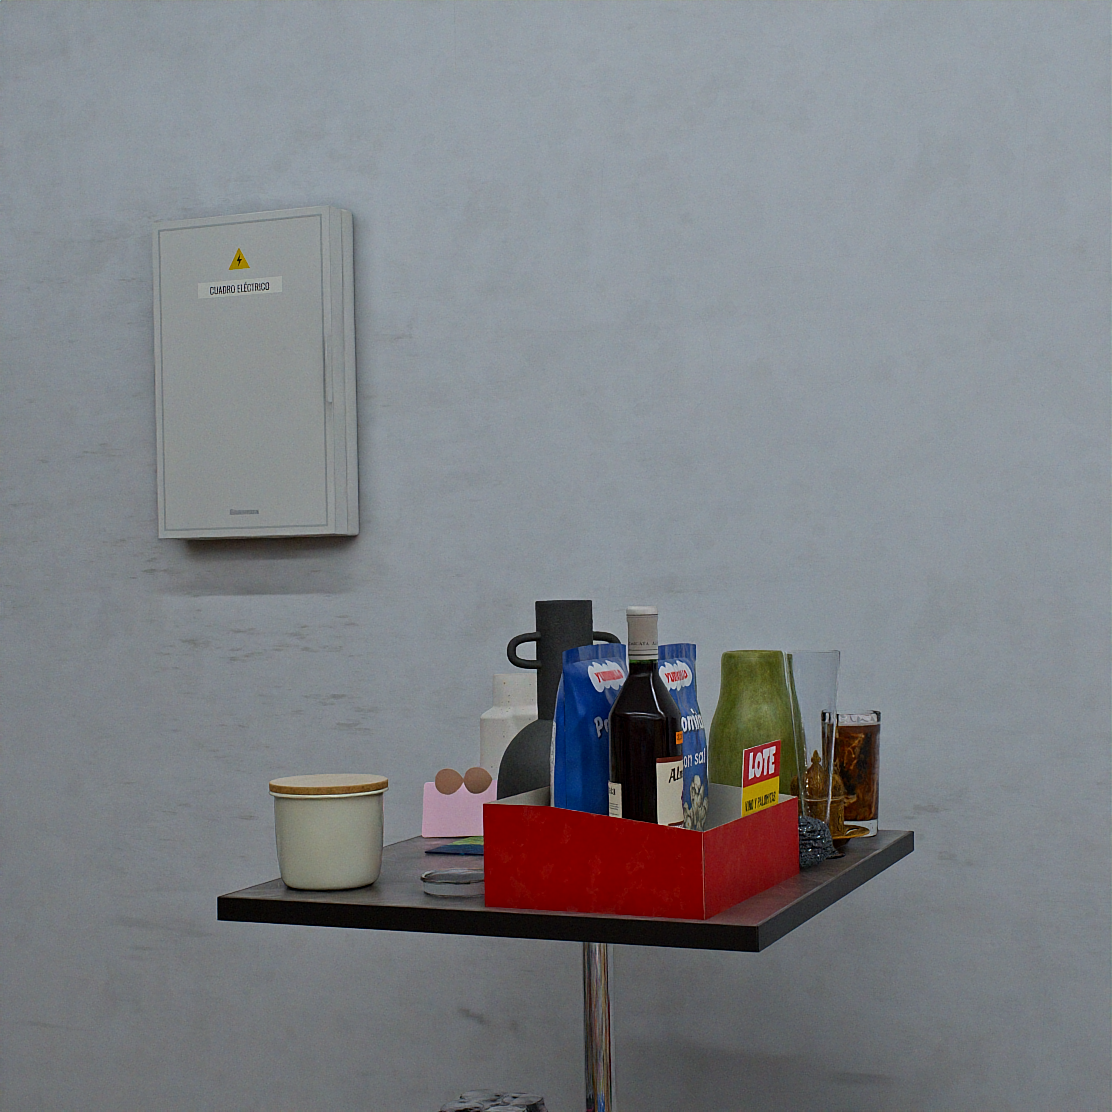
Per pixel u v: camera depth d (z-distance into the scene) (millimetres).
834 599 2726
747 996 2777
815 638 2736
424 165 2969
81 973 3219
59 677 3233
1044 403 2614
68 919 3228
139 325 3170
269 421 2988
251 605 3091
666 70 2818
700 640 2802
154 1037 3164
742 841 2000
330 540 3035
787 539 2751
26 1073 3262
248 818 3094
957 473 2659
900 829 2691
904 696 2688
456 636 2952
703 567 2800
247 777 3095
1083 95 2593
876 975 2705
